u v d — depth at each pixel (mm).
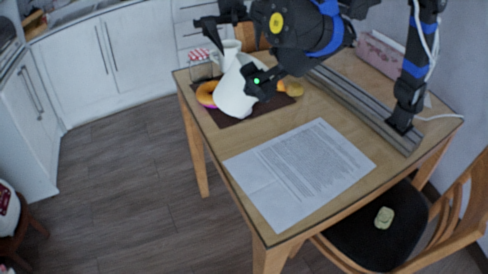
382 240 702
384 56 862
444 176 1149
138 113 1924
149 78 1859
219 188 1431
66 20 1550
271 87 367
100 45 1480
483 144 850
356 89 737
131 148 1655
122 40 1572
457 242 359
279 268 609
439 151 799
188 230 1242
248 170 577
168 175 1495
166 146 1666
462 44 822
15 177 1091
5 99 840
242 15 517
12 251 781
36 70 1305
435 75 1055
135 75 1788
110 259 1089
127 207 1326
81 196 1358
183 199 1377
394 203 796
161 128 1793
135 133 1760
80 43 1422
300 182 550
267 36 288
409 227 722
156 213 1308
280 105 742
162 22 1628
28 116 1105
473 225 334
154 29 1634
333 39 278
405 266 538
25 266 881
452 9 791
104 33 1475
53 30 1244
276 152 614
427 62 447
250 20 529
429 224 1169
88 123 1858
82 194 1369
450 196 673
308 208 503
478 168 534
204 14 1726
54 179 1381
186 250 1161
